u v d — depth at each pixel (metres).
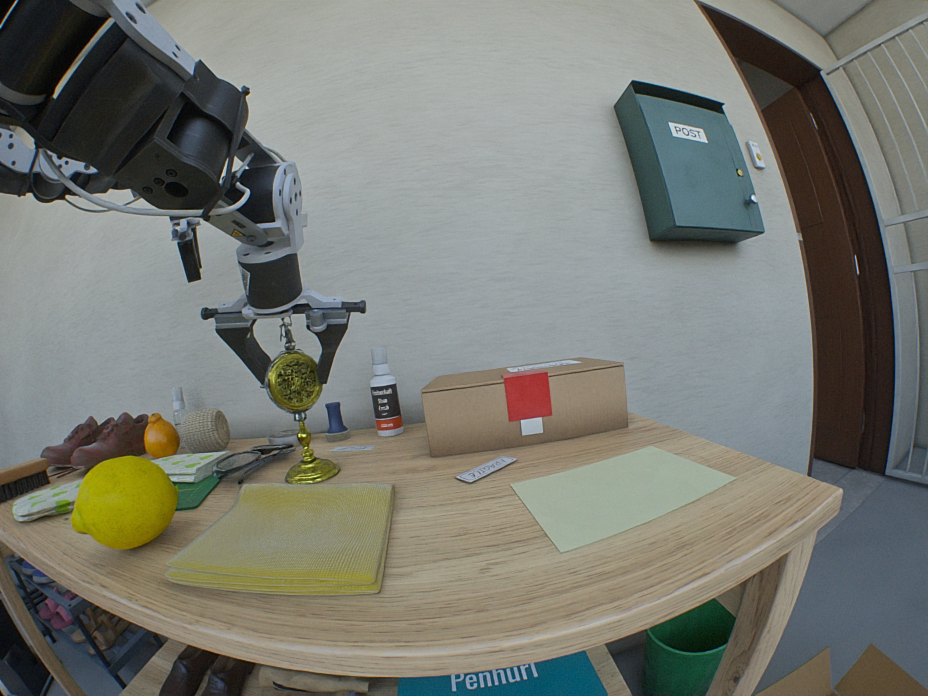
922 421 0.766
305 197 0.553
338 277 0.563
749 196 0.521
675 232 0.555
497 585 0.146
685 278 0.622
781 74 0.865
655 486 0.218
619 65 0.605
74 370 0.488
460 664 0.104
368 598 0.139
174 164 0.118
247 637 0.097
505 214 0.587
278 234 0.226
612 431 0.374
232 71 0.518
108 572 0.104
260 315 0.263
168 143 0.107
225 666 0.391
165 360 0.528
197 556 0.140
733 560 0.117
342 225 0.562
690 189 0.522
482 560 0.170
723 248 0.632
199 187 0.144
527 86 0.586
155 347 0.524
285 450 0.449
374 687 0.445
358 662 0.100
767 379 0.651
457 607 0.131
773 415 0.656
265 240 0.225
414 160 0.570
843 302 1.038
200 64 0.108
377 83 0.558
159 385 0.527
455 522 0.219
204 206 0.163
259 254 0.229
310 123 0.548
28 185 0.104
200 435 0.403
